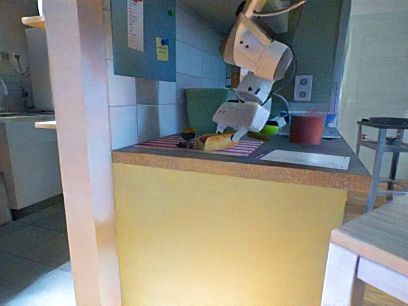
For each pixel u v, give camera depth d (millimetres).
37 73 2623
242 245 671
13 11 2496
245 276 686
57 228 2062
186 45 1101
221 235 686
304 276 630
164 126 1004
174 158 686
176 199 711
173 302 791
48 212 2344
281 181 601
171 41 974
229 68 1600
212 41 1361
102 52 689
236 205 654
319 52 1415
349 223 286
